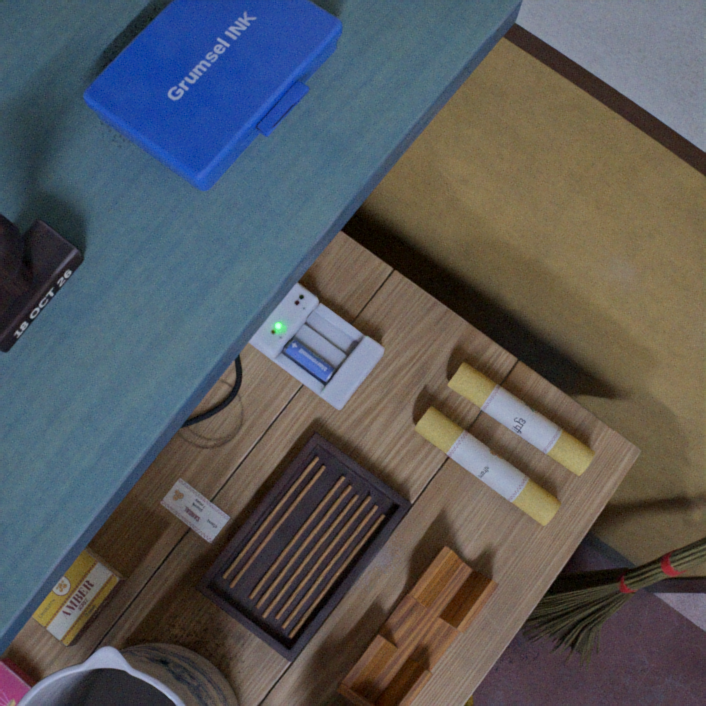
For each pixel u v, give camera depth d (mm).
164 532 834
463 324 891
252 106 359
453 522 843
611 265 737
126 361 352
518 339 1025
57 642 805
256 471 850
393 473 853
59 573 341
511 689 1608
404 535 839
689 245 633
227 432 859
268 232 366
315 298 861
